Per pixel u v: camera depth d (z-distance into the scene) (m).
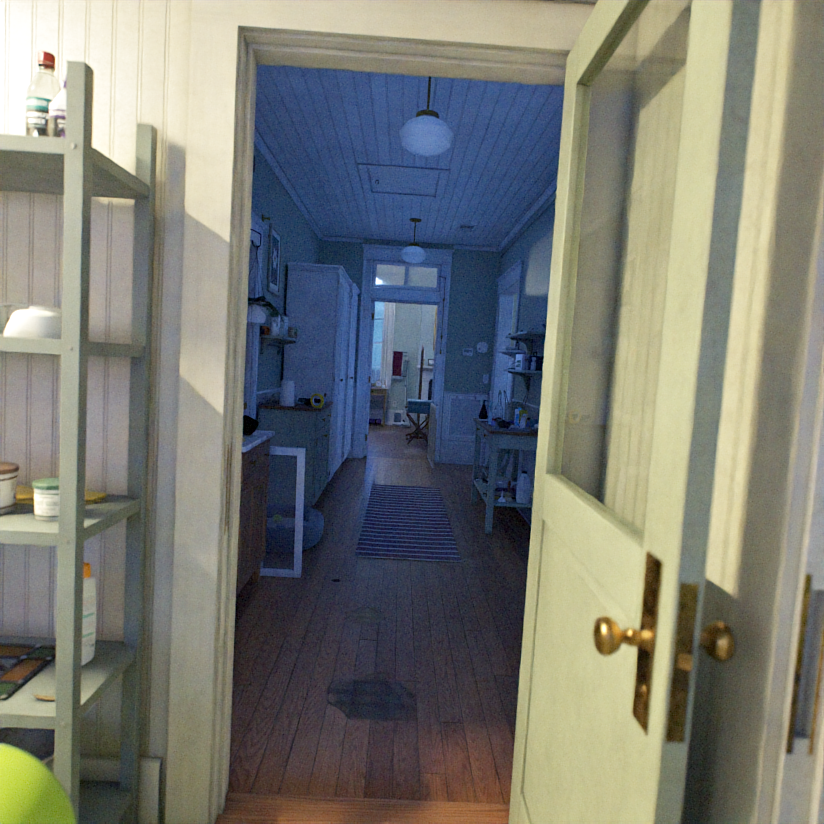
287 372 5.879
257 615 3.078
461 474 7.395
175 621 1.624
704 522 0.792
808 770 0.823
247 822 1.716
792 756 0.821
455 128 4.049
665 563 0.826
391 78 3.388
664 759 0.815
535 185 5.195
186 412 1.583
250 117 1.604
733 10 0.744
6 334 1.270
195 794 1.662
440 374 8.074
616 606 1.010
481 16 1.524
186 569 1.614
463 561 4.122
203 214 1.546
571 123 1.463
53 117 1.286
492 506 4.813
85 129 1.192
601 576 1.072
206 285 1.560
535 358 4.805
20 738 1.546
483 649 2.859
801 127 0.826
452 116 3.856
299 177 5.383
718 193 0.760
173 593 1.619
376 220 6.862
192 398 1.581
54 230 1.563
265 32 1.537
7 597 1.632
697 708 1.051
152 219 1.526
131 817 1.623
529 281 5.987
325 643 2.821
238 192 1.577
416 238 7.723
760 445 0.876
